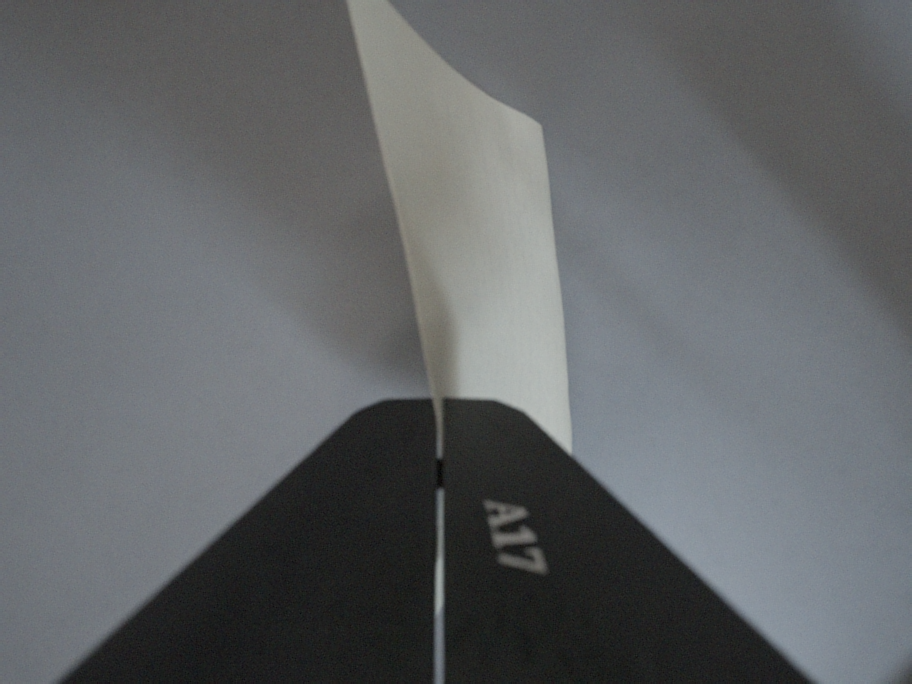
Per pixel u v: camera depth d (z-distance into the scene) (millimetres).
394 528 61
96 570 234
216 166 224
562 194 232
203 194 225
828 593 251
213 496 234
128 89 221
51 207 222
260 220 227
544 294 187
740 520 246
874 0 232
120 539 233
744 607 249
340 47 223
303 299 230
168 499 233
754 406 243
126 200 224
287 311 230
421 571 54
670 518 244
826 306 241
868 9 232
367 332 232
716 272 237
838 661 253
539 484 70
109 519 233
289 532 60
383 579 53
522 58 227
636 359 239
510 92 228
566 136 230
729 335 240
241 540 59
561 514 64
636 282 236
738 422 243
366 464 73
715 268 237
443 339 94
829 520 248
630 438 241
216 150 224
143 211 224
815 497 247
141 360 229
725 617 50
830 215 238
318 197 227
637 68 230
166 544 235
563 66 228
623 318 237
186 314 228
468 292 118
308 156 226
